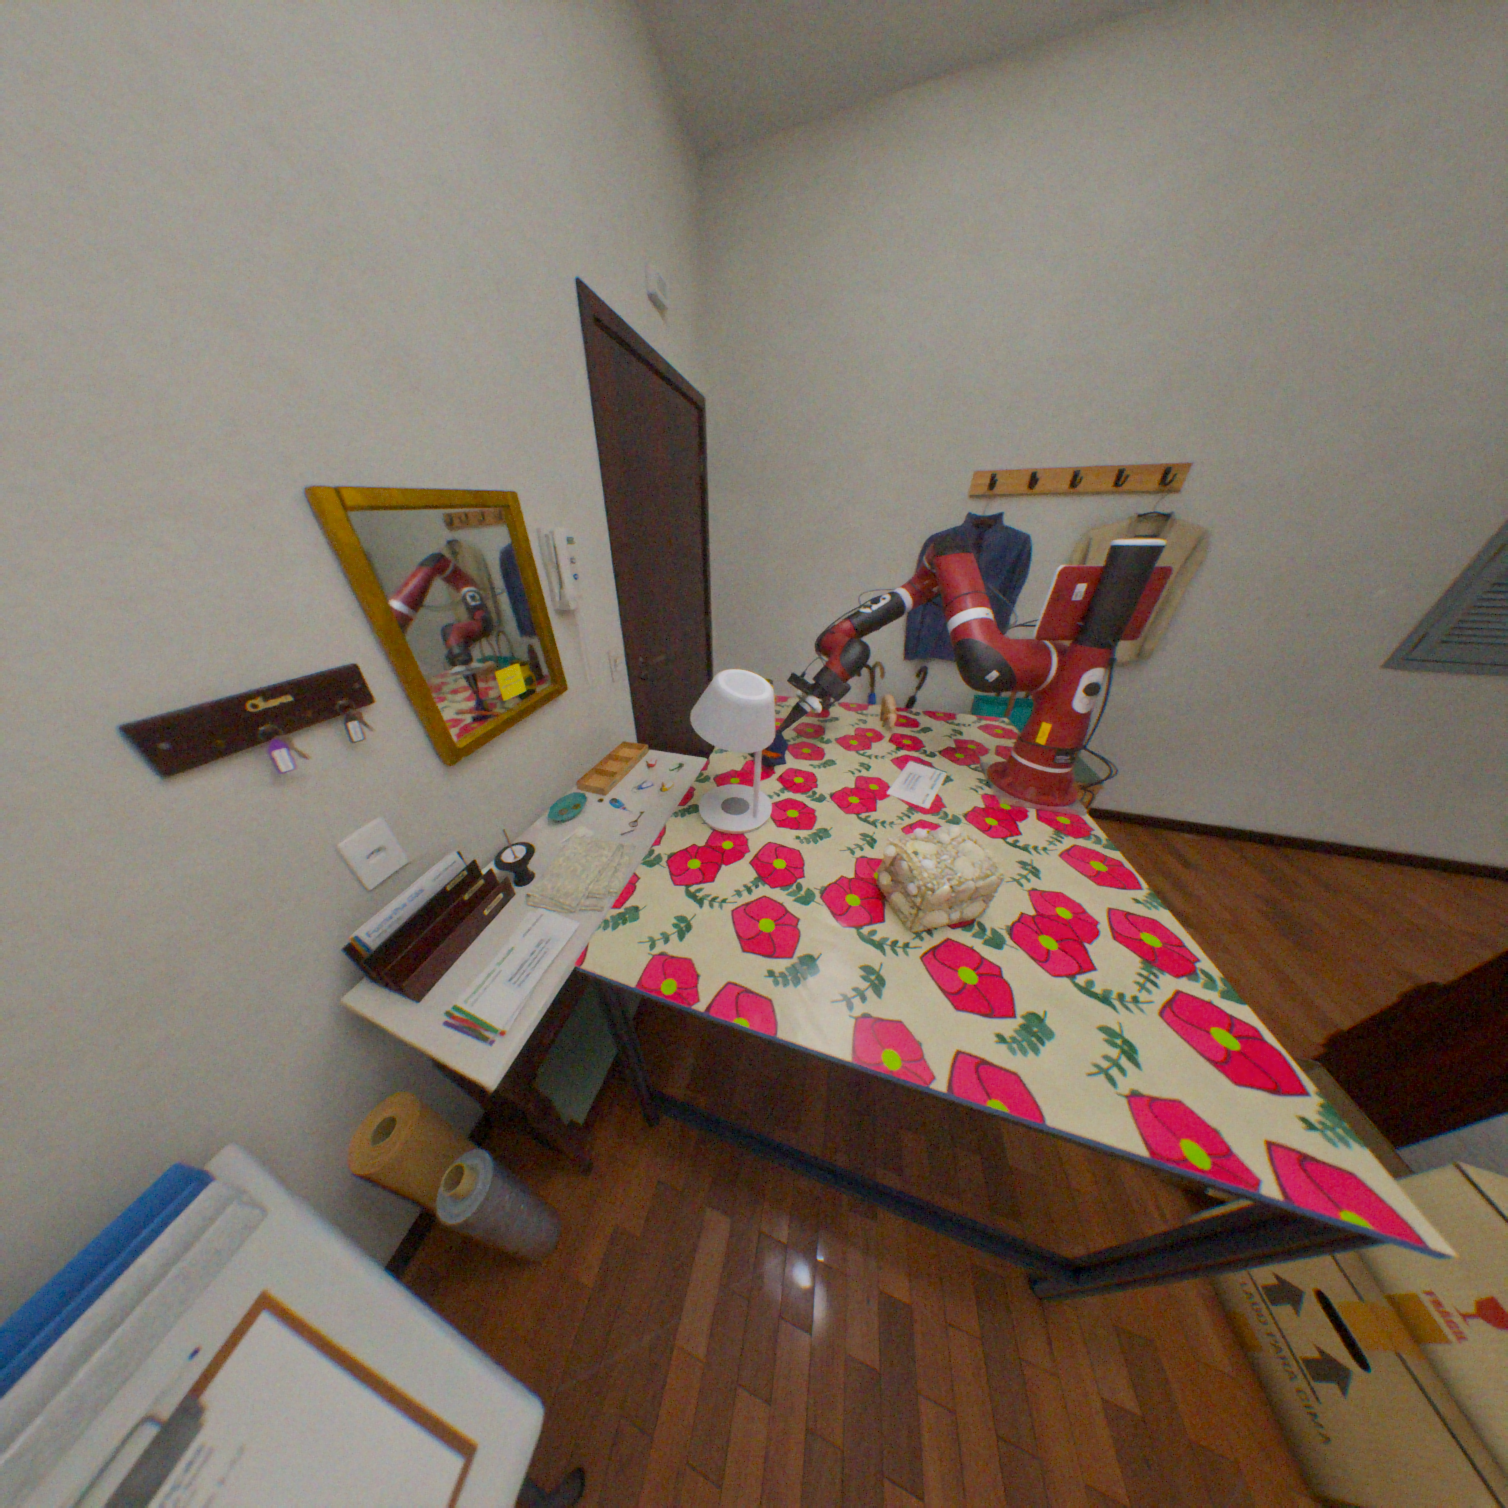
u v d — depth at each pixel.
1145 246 1.179
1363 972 1.308
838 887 0.741
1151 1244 0.546
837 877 0.763
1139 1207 0.861
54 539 0.348
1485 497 1.179
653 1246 0.845
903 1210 0.753
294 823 0.564
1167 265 1.182
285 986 0.573
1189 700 1.735
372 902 0.687
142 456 0.388
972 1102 0.443
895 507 1.769
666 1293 0.785
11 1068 0.357
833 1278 0.796
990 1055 0.482
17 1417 0.309
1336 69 0.932
